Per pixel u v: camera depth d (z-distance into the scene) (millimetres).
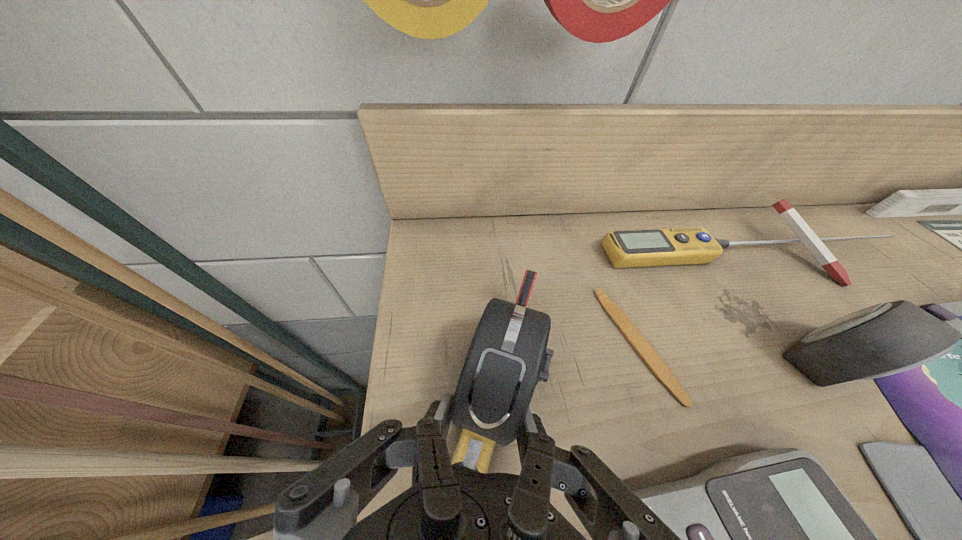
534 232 320
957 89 293
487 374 144
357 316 588
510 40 223
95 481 377
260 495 865
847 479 184
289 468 644
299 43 213
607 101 270
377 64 228
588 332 243
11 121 239
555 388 213
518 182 295
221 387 583
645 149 277
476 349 148
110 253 371
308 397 925
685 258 283
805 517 147
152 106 237
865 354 190
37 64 208
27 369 324
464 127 242
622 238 284
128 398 420
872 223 355
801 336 249
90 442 374
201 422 431
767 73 262
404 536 74
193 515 507
